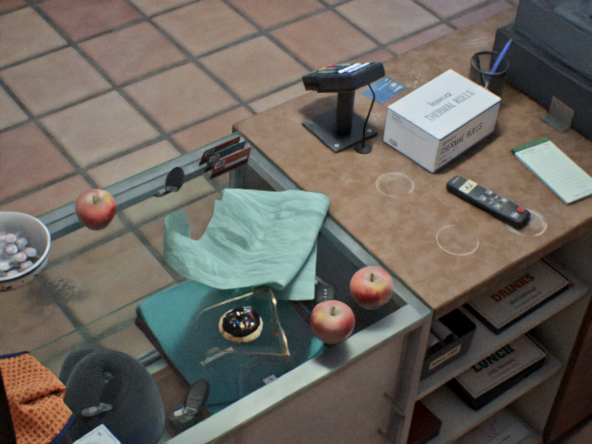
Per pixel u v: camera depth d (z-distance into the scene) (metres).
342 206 1.938
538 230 1.919
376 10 4.144
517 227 1.914
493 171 2.032
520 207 1.932
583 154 2.084
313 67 3.847
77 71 3.753
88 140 3.481
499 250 1.876
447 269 1.835
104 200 1.830
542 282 2.222
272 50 3.913
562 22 2.082
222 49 3.906
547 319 2.385
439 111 2.019
